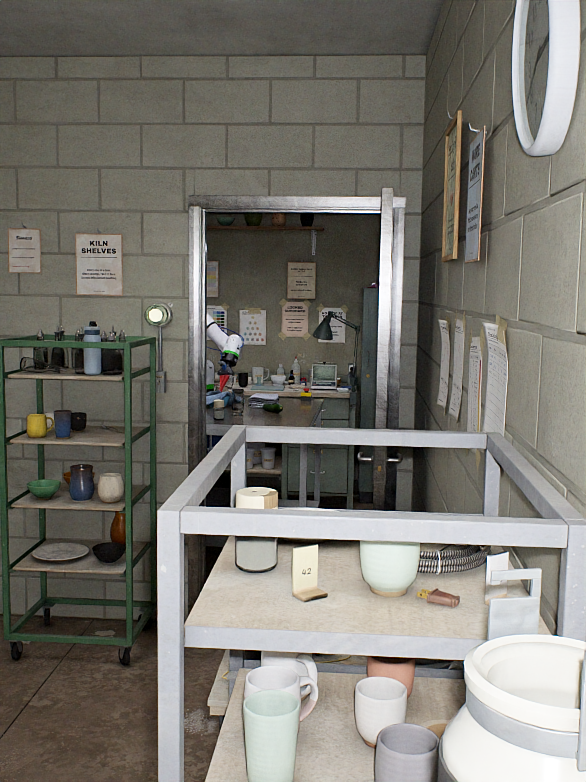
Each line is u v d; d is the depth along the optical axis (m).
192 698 3.399
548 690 0.686
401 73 3.777
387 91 3.791
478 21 2.126
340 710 1.335
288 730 1.091
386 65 3.777
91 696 3.403
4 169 3.965
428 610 1.020
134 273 3.977
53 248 3.992
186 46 3.684
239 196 3.881
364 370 6.349
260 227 6.479
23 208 3.979
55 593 4.197
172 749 0.936
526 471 1.129
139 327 4.006
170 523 0.905
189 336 3.977
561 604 0.895
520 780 0.576
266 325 6.766
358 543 1.282
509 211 1.623
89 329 3.543
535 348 1.365
